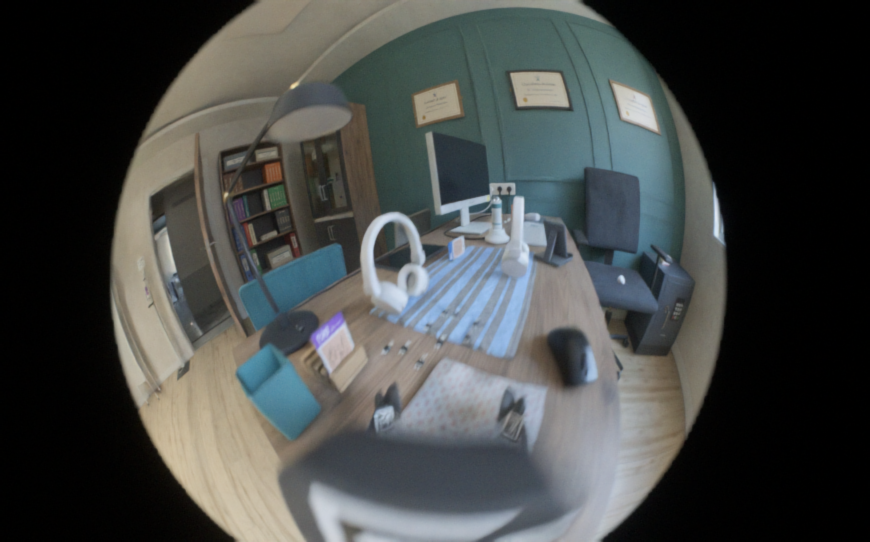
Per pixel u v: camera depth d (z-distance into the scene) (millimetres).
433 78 1161
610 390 159
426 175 1615
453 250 640
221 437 570
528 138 1060
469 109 1173
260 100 1297
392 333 371
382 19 717
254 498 312
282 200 2114
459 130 1295
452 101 1192
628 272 759
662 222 609
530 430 159
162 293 878
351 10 552
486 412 196
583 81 580
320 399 244
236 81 732
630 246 778
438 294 468
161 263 3008
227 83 646
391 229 2074
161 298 863
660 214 607
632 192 670
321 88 153
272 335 364
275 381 168
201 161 1044
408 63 1166
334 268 764
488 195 1126
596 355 220
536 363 249
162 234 2828
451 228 1061
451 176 812
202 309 2307
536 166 1121
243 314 1999
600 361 207
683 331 408
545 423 166
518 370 248
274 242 2323
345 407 232
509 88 938
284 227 2200
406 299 392
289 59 937
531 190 1216
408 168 1674
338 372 251
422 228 1251
